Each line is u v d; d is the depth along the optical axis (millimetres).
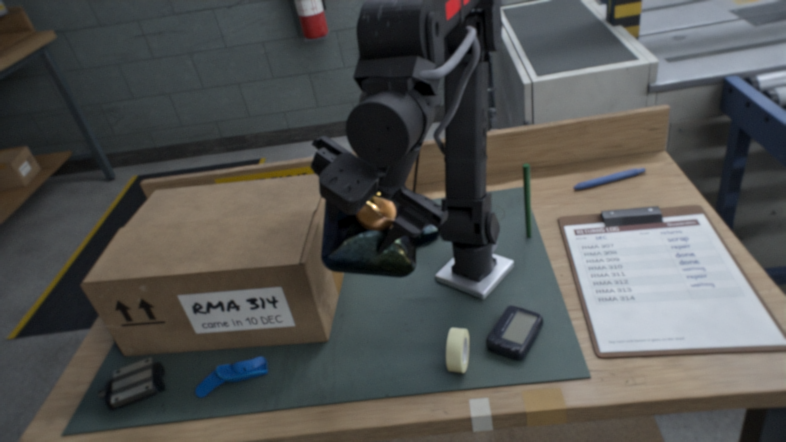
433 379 760
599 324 791
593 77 1337
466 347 767
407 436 730
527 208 936
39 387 2113
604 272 873
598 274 872
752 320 758
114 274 811
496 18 746
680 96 1364
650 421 1331
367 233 684
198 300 814
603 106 1377
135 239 870
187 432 760
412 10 515
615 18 1532
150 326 852
